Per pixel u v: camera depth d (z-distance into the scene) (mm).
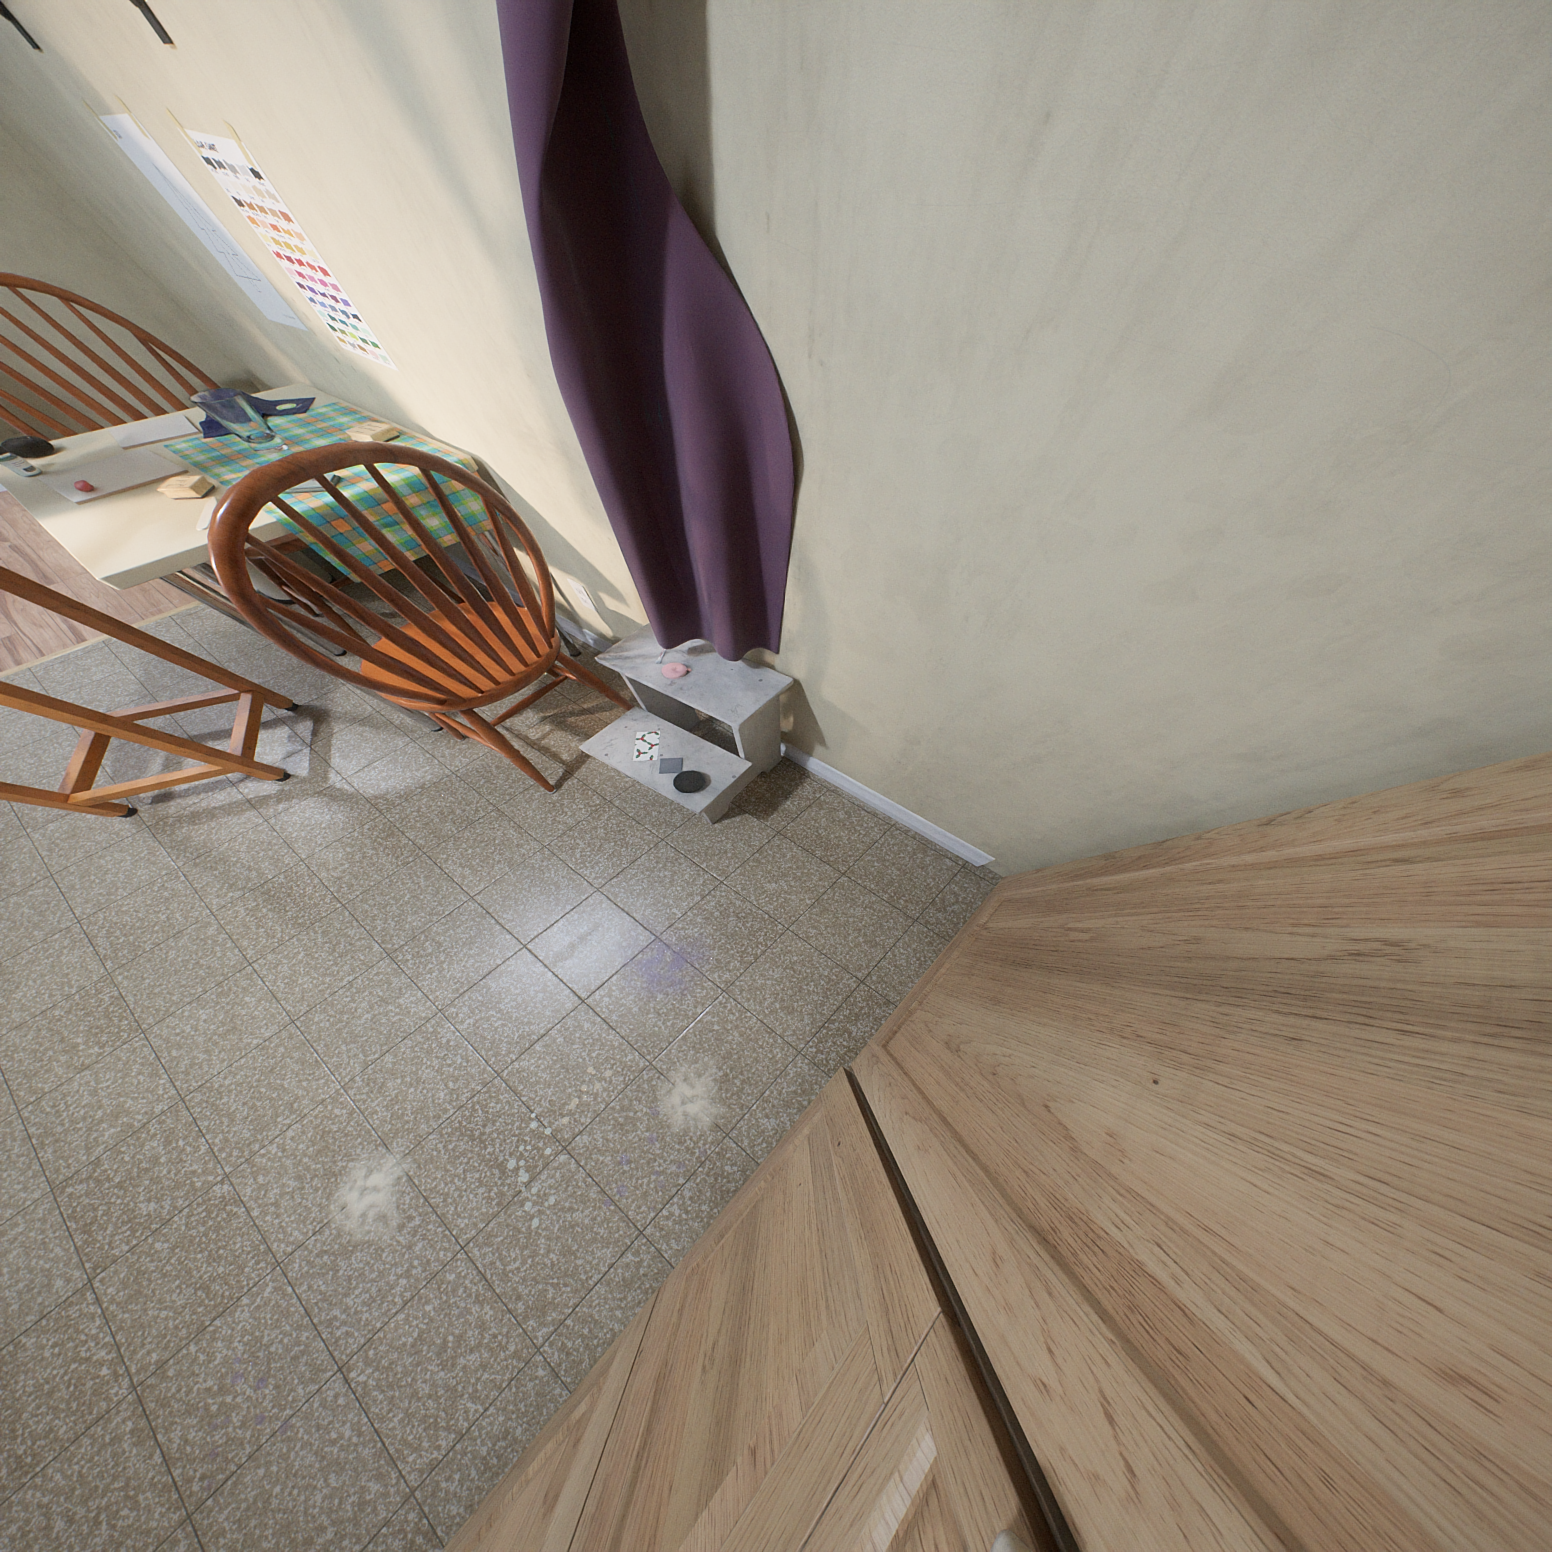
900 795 1131
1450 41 178
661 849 1217
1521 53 173
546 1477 531
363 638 1579
